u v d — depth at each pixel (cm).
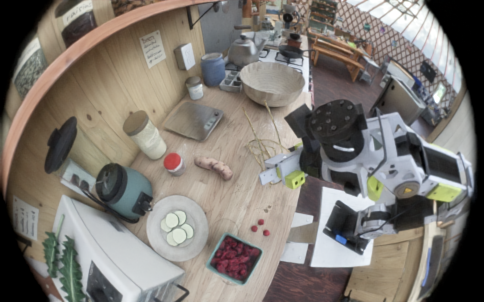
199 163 44.6
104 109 31.6
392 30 199.1
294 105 62.8
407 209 14.7
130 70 35.4
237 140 53.2
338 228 36.1
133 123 36.9
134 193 33.7
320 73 253.4
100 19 14.9
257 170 46.7
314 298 74.1
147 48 37.2
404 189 9.2
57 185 18.0
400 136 10.9
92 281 8.9
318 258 32.8
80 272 8.8
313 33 222.4
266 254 33.3
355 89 230.1
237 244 30.9
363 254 29.2
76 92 20.0
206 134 52.9
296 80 59.3
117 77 31.8
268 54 98.7
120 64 30.6
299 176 22.9
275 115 59.4
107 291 8.9
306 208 122.0
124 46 28.5
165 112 60.7
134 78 38.5
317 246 34.9
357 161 12.8
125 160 45.9
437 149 6.4
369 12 219.7
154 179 45.9
